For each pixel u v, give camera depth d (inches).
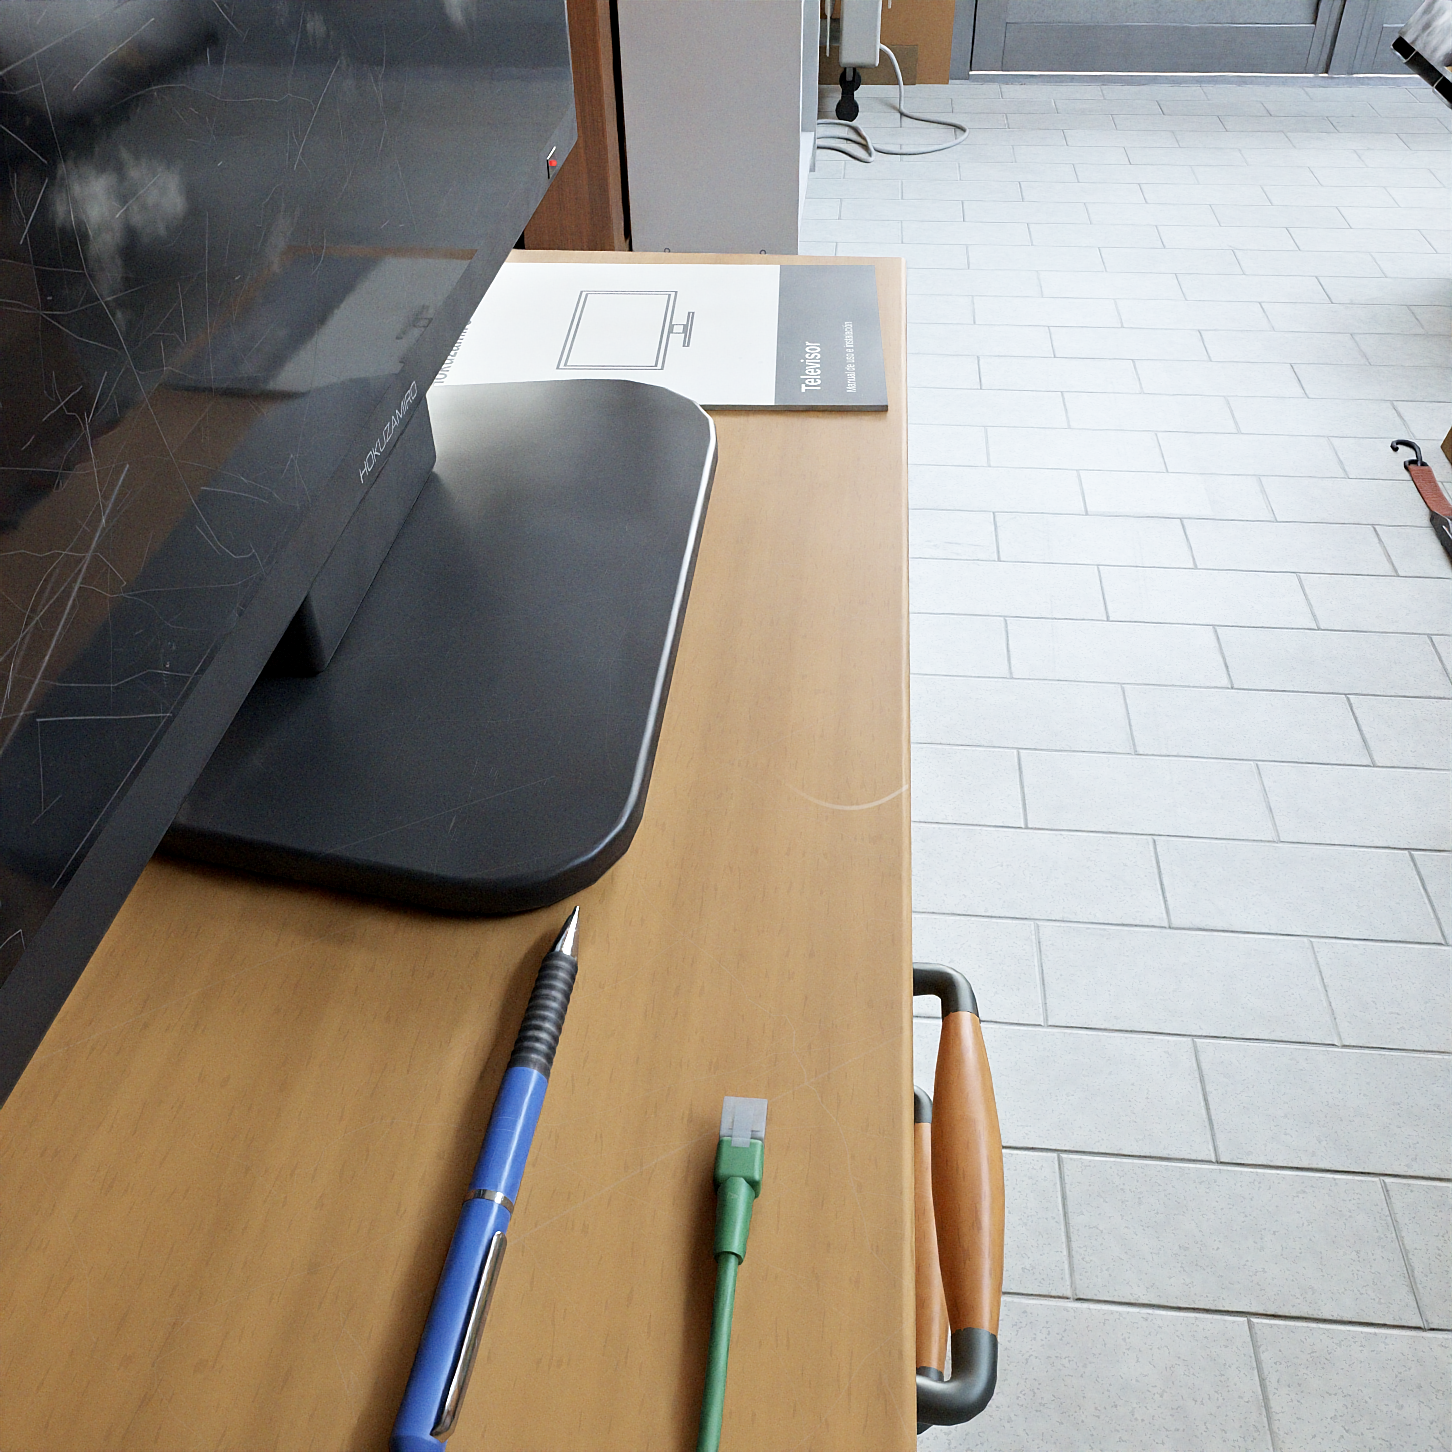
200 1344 10.27
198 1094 12.00
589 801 13.97
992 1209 14.34
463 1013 12.64
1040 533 57.17
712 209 74.61
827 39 100.39
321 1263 10.75
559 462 19.50
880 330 23.98
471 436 20.16
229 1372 10.10
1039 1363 30.38
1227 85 108.12
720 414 21.84
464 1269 10.27
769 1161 11.39
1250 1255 32.26
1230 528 57.21
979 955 39.51
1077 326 73.21
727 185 73.70
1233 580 54.21
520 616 16.55
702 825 14.52
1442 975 38.65
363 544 16.62
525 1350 10.19
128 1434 9.77
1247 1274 31.90
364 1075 12.12
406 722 15.02
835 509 19.51
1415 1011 37.69
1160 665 50.01
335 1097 11.95
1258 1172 33.94
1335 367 68.83
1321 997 38.12
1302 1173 33.90
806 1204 11.08
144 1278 10.68
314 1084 12.06
